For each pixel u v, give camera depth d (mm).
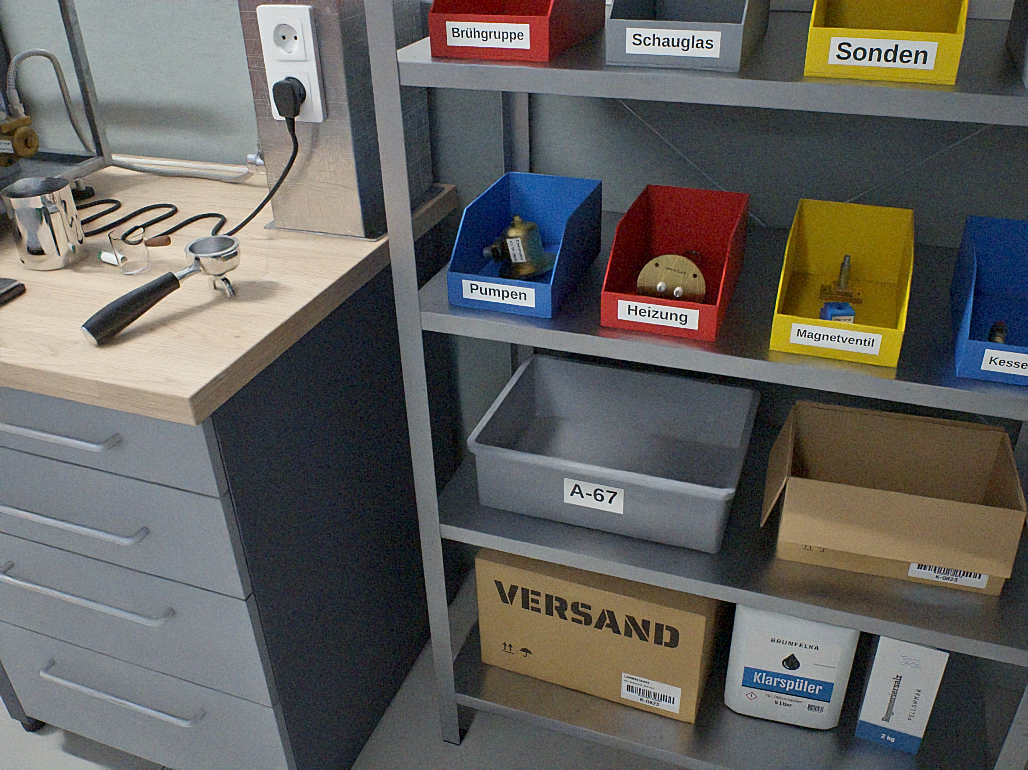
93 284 1268
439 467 1773
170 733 1465
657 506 1309
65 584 1349
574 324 1167
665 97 962
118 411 1105
